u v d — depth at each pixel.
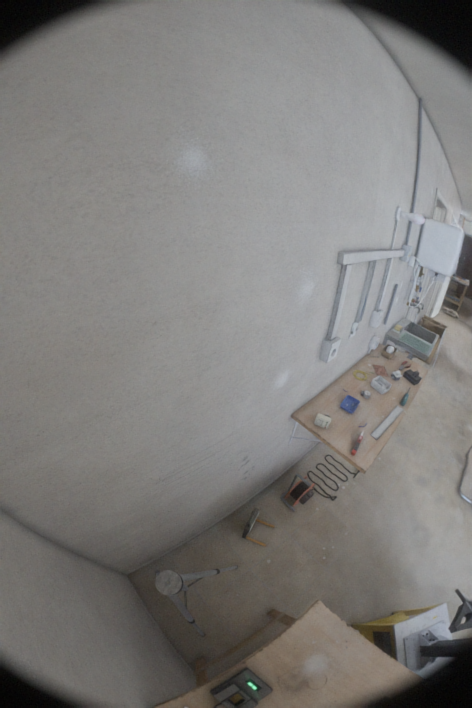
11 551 0.331
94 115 0.216
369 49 0.323
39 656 0.147
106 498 0.621
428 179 1.089
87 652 0.262
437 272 1.422
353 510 1.380
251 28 0.204
